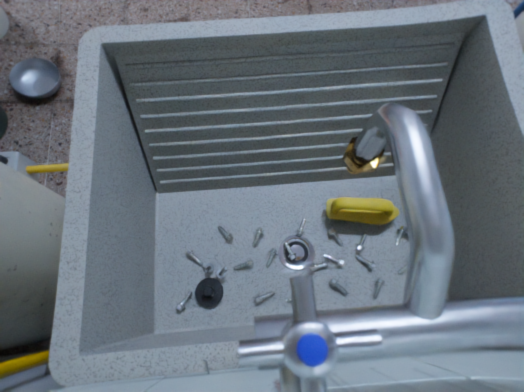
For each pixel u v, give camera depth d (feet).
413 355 0.633
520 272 1.807
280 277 2.467
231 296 2.423
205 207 2.621
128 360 1.394
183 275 2.464
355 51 2.044
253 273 2.473
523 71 1.835
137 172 2.283
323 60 2.076
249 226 2.579
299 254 2.508
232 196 2.651
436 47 2.065
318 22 1.931
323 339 0.487
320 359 0.476
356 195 2.665
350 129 2.407
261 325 0.633
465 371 1.003
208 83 2.112
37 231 2.272
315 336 0.485
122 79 2.057
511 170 1.805
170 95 2.144
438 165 2.450
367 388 0.881
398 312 0.645
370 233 2.573
